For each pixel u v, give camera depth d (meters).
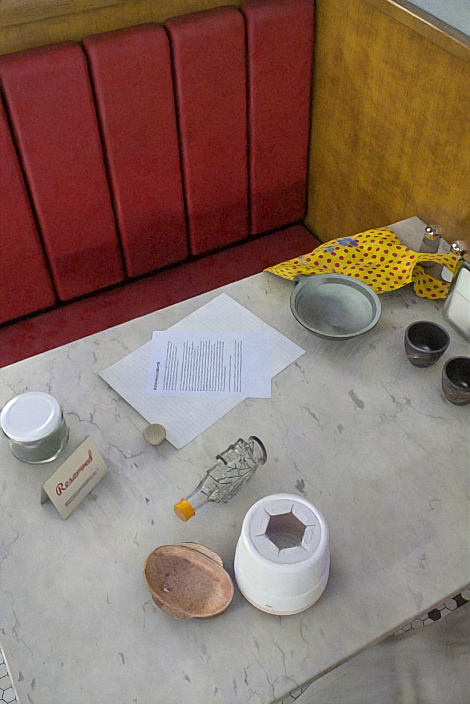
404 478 1.053
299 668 0.869
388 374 1.190
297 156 1.755
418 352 1.154
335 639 0.893
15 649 0.883
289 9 1.497
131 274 1.732
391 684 1.125
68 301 1.816
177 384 1.171
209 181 1.670
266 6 1.481
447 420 1.125
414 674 1.135
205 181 1.664
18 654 0.879
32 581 0.943
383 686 1.122
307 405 1.144
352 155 1.618
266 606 0.892
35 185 1.459
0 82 1.310
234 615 0.913
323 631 0.900
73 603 0.923
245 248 1.851
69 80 1.357
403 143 1.441
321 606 0.922
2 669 1.581
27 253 1.549
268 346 1.229
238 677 0.862
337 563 0.962
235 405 1.143
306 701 1.121
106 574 0.950
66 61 1.336
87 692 0.849
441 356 1.217
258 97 1.591
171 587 0.933
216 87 1.523
